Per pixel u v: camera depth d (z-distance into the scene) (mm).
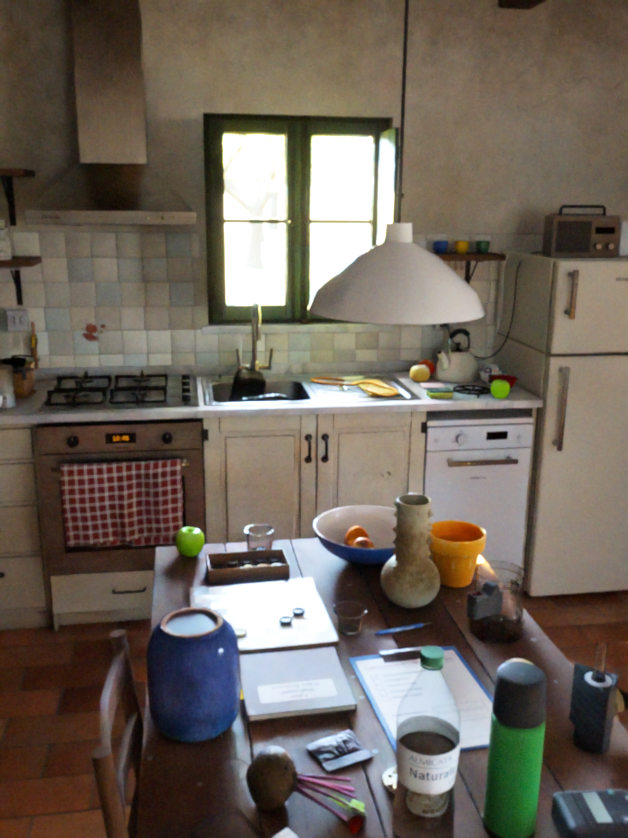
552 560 3450
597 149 3664
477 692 1560
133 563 3173
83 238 3408
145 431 3044
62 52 3222
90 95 3061
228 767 1353
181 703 1366
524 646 1729
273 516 3239
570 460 3340
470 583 2009
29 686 2882
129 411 3021
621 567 3514
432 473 3298
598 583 3517
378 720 1479
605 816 1187
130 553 3160
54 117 3278
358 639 1749
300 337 3664
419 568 1841
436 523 2043
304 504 3244
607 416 3314
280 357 3673
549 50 3518
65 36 3209
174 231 3465
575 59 3545
